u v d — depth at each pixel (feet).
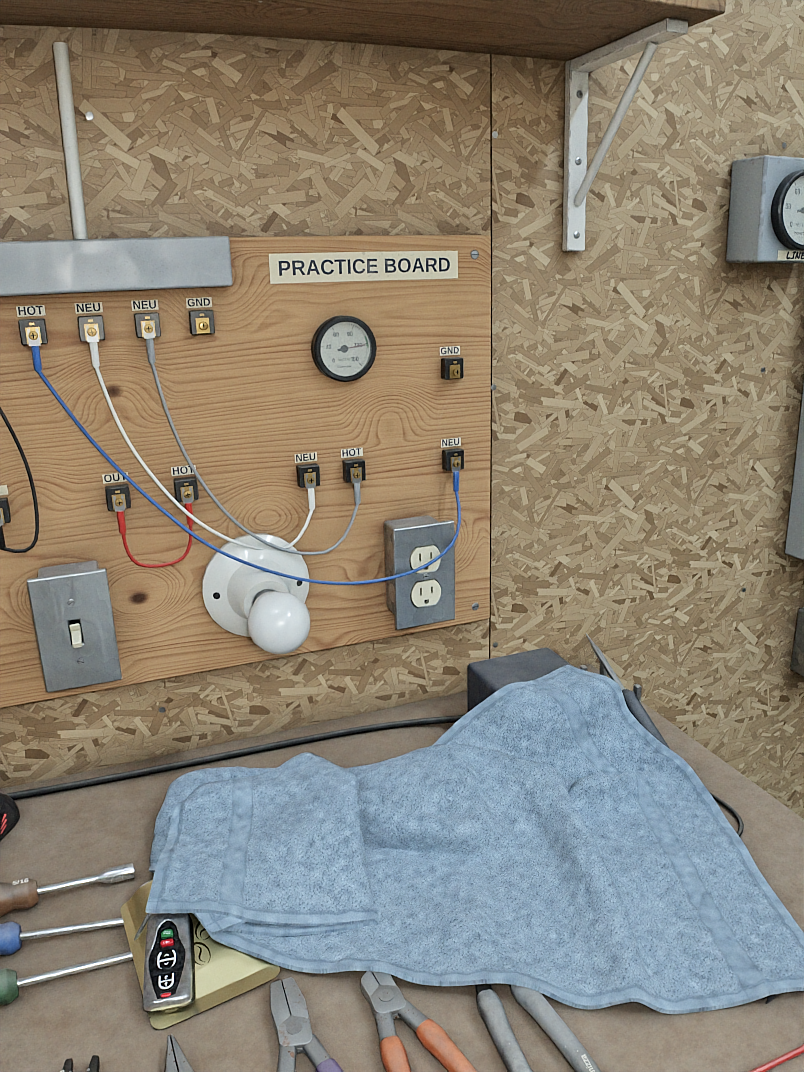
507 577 3.290
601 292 3.097
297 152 2.559
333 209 2.649
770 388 3.535
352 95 2.571
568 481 3.273
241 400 2.644
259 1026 1.829
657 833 2.431
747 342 3.420
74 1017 1.851
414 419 2.885
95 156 2.352
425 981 1.904
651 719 3.092
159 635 2.755
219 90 2.425
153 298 2.461
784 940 2.002
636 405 3.296
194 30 2.323
